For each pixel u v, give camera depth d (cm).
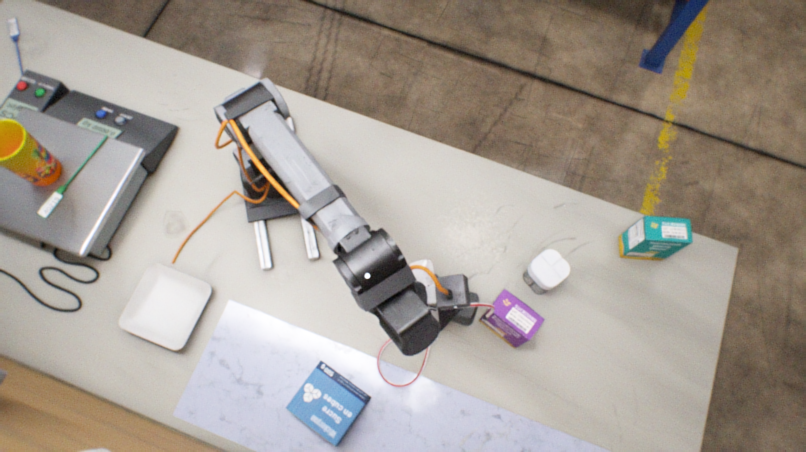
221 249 111.0
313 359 104.1
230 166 117.0
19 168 95.7
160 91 122.6
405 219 113.9
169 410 100.7
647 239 100.8
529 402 102.6
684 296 109.9
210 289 105.8
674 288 110.4
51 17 128.6
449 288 72.2
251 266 110.0
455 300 71.5
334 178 116.6
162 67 124.7
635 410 102.5
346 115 121.7
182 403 101.0
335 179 116.6
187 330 105.0
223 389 102.0
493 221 114.2
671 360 105.7
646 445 100.5
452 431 100.5
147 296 107.2
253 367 103.4
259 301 107.7
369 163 118.0
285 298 108.0
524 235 113.4
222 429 99.7
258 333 105.5
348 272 61.2
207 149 118.2
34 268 108.8
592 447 100.1
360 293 62.1
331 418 95.5
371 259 61.4
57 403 82.6
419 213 114.5
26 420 66.1
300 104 122.3
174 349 101.9
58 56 125.1
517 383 103.7
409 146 119.5
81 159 105.9
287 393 102.0
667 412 102.5
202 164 117.0
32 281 108.0
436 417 101.2
